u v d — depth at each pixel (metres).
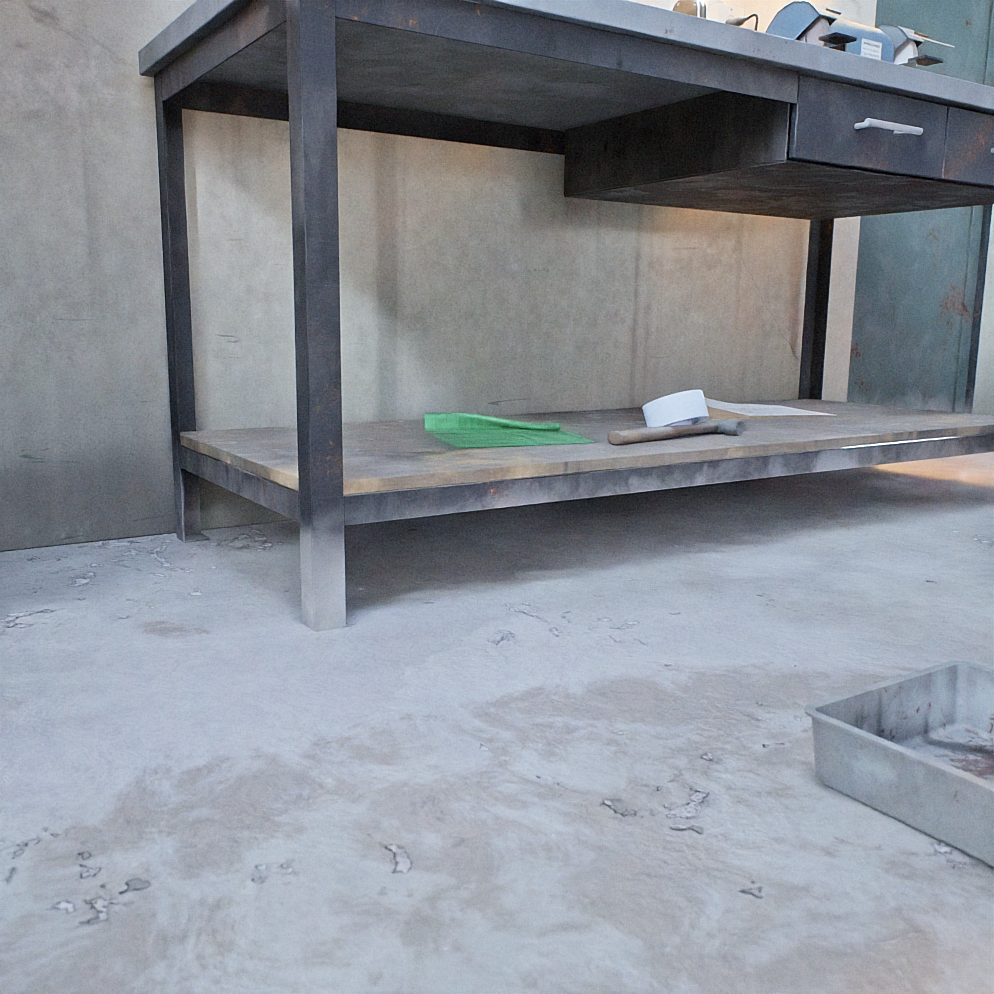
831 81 1.680
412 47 1.513
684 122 1.857
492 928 0.680
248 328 1.906
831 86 1.680
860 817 0.837
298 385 1.281
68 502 1.777
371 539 1.859
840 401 2.903
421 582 1.562
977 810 0.761
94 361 1.763
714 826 0.820
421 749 0.959
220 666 1.180
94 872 0.742
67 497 1.774
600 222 2.324
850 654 1.246
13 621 1.342
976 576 1.636
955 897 0.722
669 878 0.743
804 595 1.512
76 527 1.791
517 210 2.195
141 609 1.403
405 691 1.107
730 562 1.712
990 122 1.938
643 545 1.834
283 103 1.831
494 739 0.984
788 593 1.522
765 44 1.556
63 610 1.395
